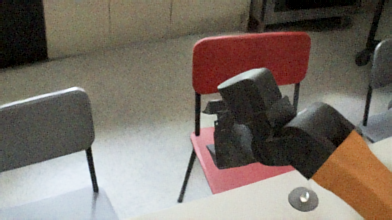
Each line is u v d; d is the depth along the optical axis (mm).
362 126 1681
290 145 500
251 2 3016
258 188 1016
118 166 2042
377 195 461
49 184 1913
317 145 480
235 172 1450
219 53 1440
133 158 2091
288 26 3272
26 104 1099
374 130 1665
